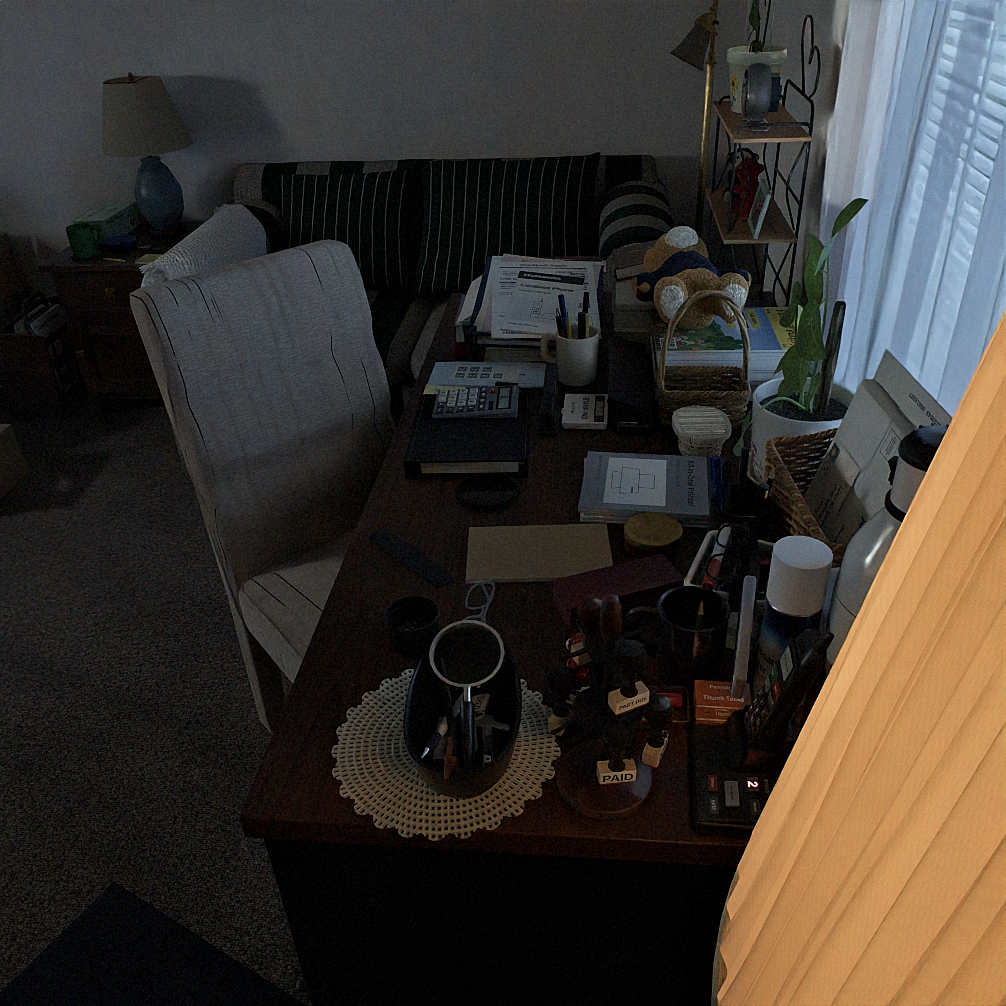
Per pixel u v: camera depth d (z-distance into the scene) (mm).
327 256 1714
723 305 1558
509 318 1806
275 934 1599
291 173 3104
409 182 3061
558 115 3093
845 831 225
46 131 3294
